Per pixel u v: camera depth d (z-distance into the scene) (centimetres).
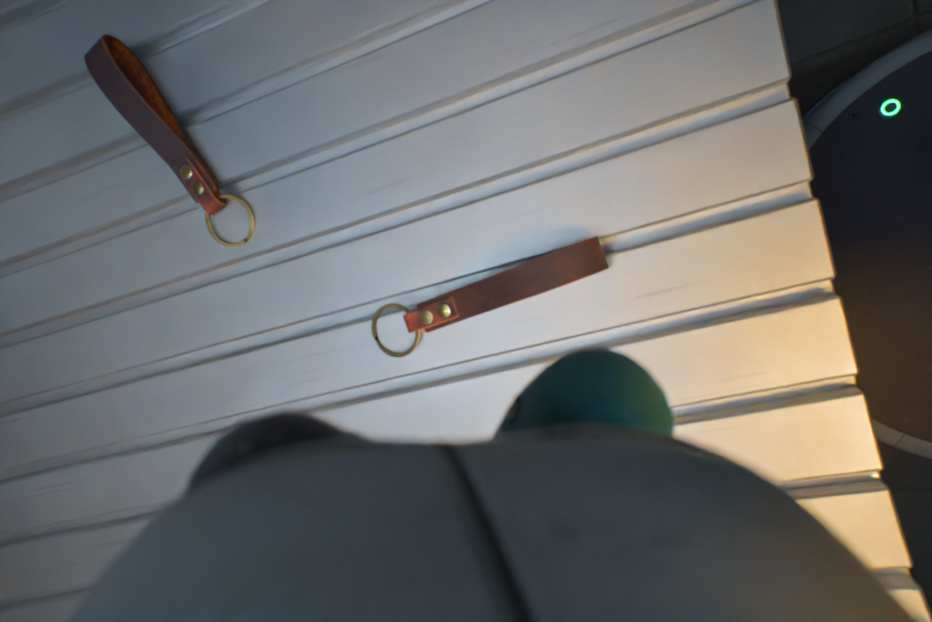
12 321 47.1
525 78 35.3
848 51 97.4
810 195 32.0
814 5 97.8
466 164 35.7
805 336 31.9
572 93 33.5
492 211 35.6
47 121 43.6
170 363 45.0
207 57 39.5
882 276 79.0
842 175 78.8
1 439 49.0
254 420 5.6
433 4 35.0
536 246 35.1
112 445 47.6
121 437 45.7
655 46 32.0
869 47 96.6
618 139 34.1
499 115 34.8
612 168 33.4
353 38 36.6
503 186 36.4
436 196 36.5
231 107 40.8
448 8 35.8
